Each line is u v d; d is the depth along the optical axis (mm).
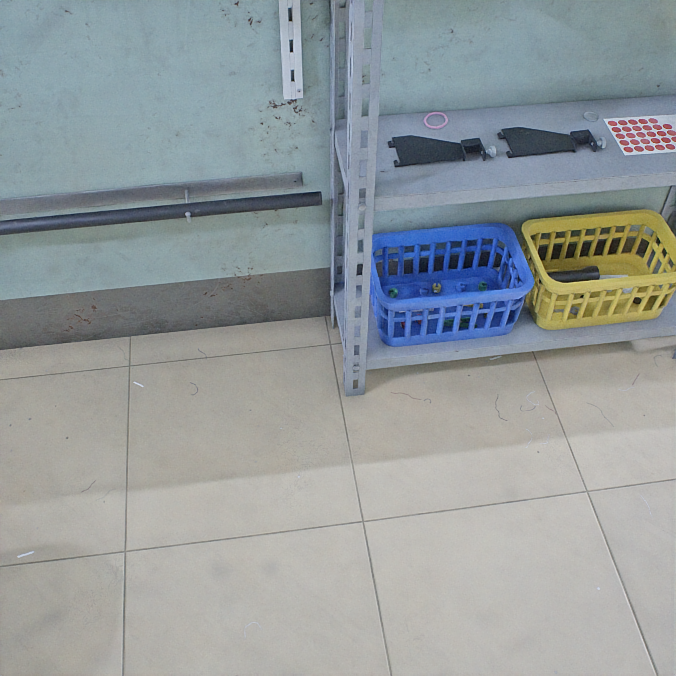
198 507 1398
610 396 1561
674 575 1321
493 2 1218
